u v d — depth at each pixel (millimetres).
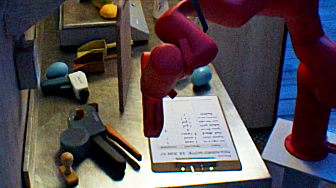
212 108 1448
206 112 1433
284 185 1575
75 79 1571
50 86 1574
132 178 1229
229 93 2532
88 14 1847
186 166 1244
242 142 1315
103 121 1439
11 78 1137
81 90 1526
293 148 1496
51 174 1262
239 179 1200
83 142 1294
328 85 1266
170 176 1225
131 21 1831
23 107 1304
